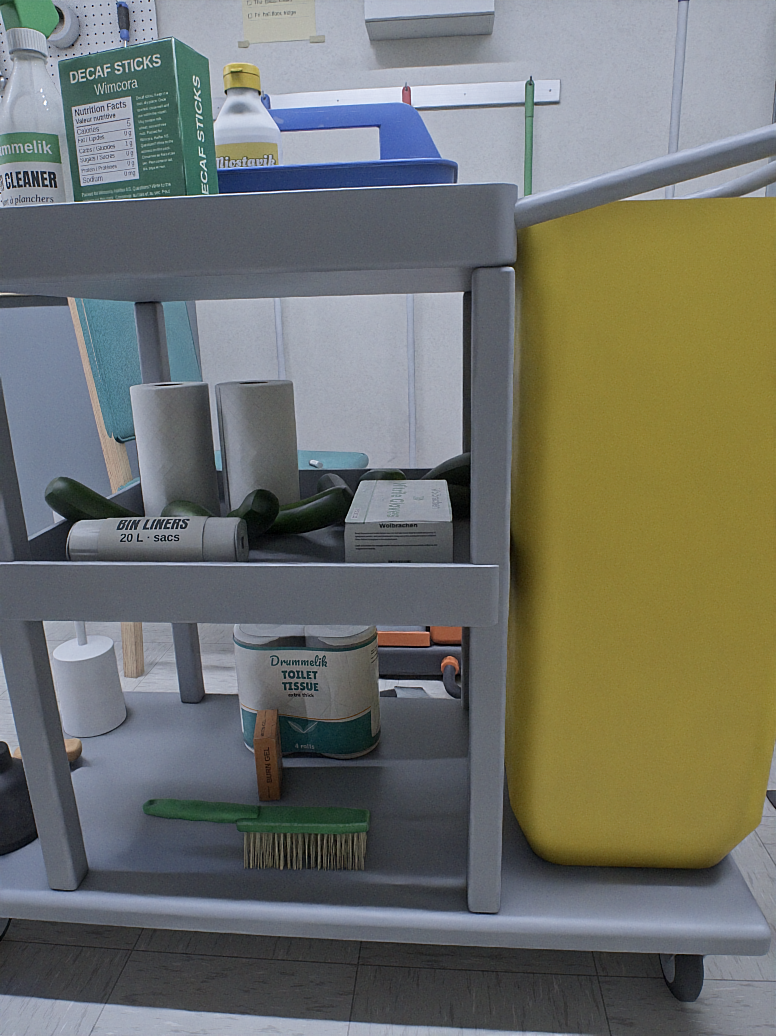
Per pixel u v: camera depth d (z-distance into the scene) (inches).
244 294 35.61
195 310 87.49
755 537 25.76
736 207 22.75
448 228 22.05
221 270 23.01
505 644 25.97
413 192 21.84
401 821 35.27
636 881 30.94
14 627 27.47
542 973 33.39
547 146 79.57
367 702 40.03
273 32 78.54
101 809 36.59
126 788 38.29
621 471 25.48
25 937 35.97
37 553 30.31
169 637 72.03
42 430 71.55
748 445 24.83
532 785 29.82
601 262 23.58
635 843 30.40
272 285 29.17
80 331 55.28
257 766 36.40
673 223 23.05
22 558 27.35
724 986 32.31
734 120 77.20
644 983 32.65
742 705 27.73
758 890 37.84
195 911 30.20
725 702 27.75
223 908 30.18
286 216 22.35
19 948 35.30
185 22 79.03
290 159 82.22
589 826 29.94
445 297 85.11
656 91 77.08
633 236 23.27
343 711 39.51
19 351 69.46
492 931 29.08
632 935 28.58
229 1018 31.49
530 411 25.71
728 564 26.13
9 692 28.36
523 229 24.66
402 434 90.19
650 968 33.43
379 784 38.21
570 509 26.04
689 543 26.03
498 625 25.72
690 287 23.55
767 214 22.73
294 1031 30.84
